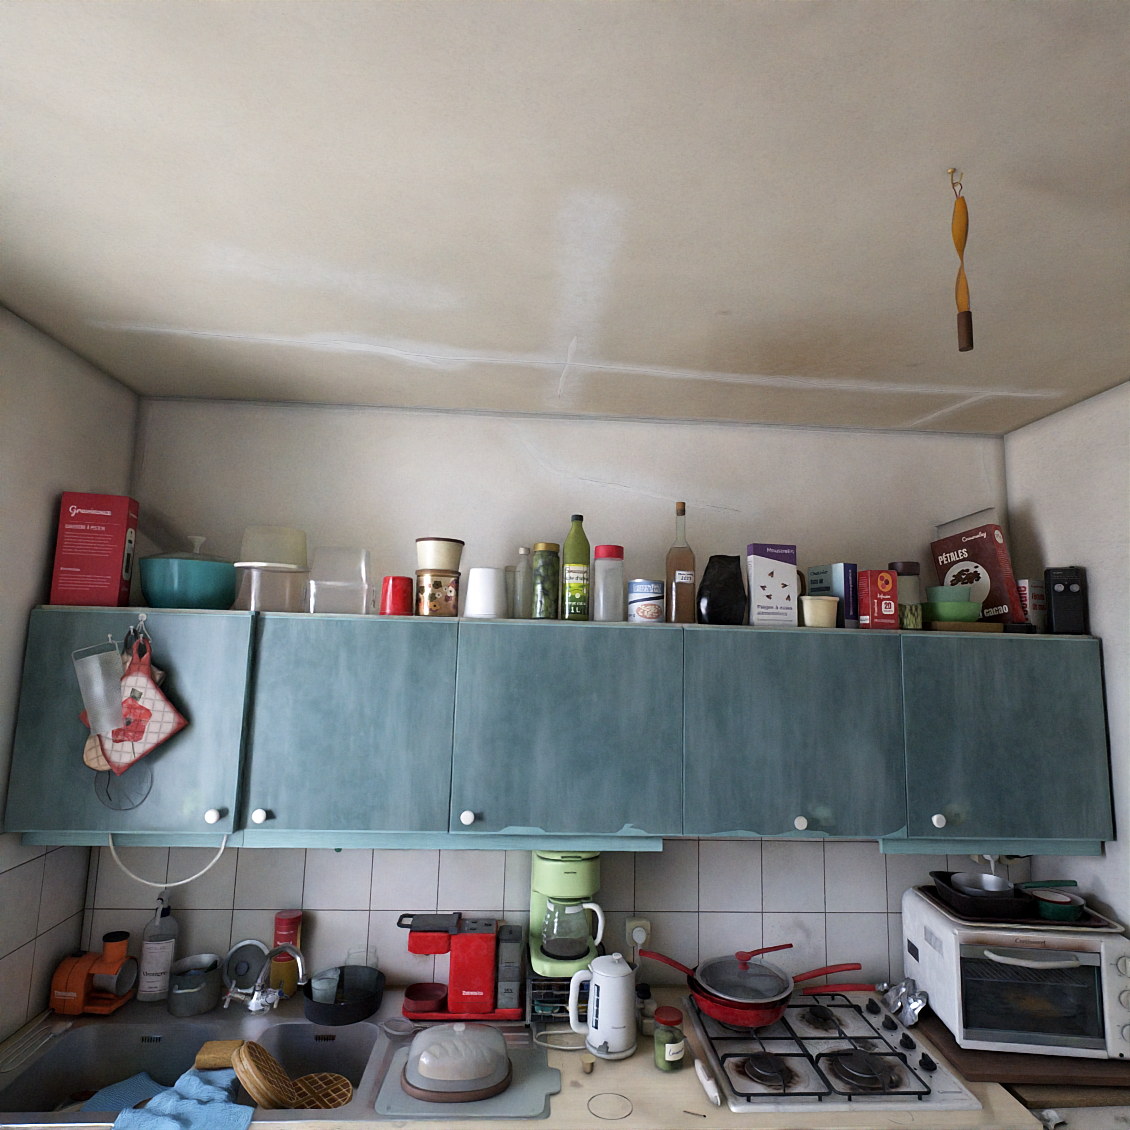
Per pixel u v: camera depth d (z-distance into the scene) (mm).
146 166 1125
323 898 2040
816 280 1415
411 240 1312
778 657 1869
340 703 1784
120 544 1834
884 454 2334
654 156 1071
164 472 2180
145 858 2025
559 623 1864
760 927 2106
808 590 2118
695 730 1830
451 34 865
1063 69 893
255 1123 1438
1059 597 1989
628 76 922
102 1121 1429
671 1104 1534
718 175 1110
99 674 1653
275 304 1579
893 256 1322
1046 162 1061
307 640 1799
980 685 1893
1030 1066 1680
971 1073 1646
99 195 1202
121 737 1652
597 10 827
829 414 2209
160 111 1006
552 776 1793
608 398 2119
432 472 2232
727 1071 1651
